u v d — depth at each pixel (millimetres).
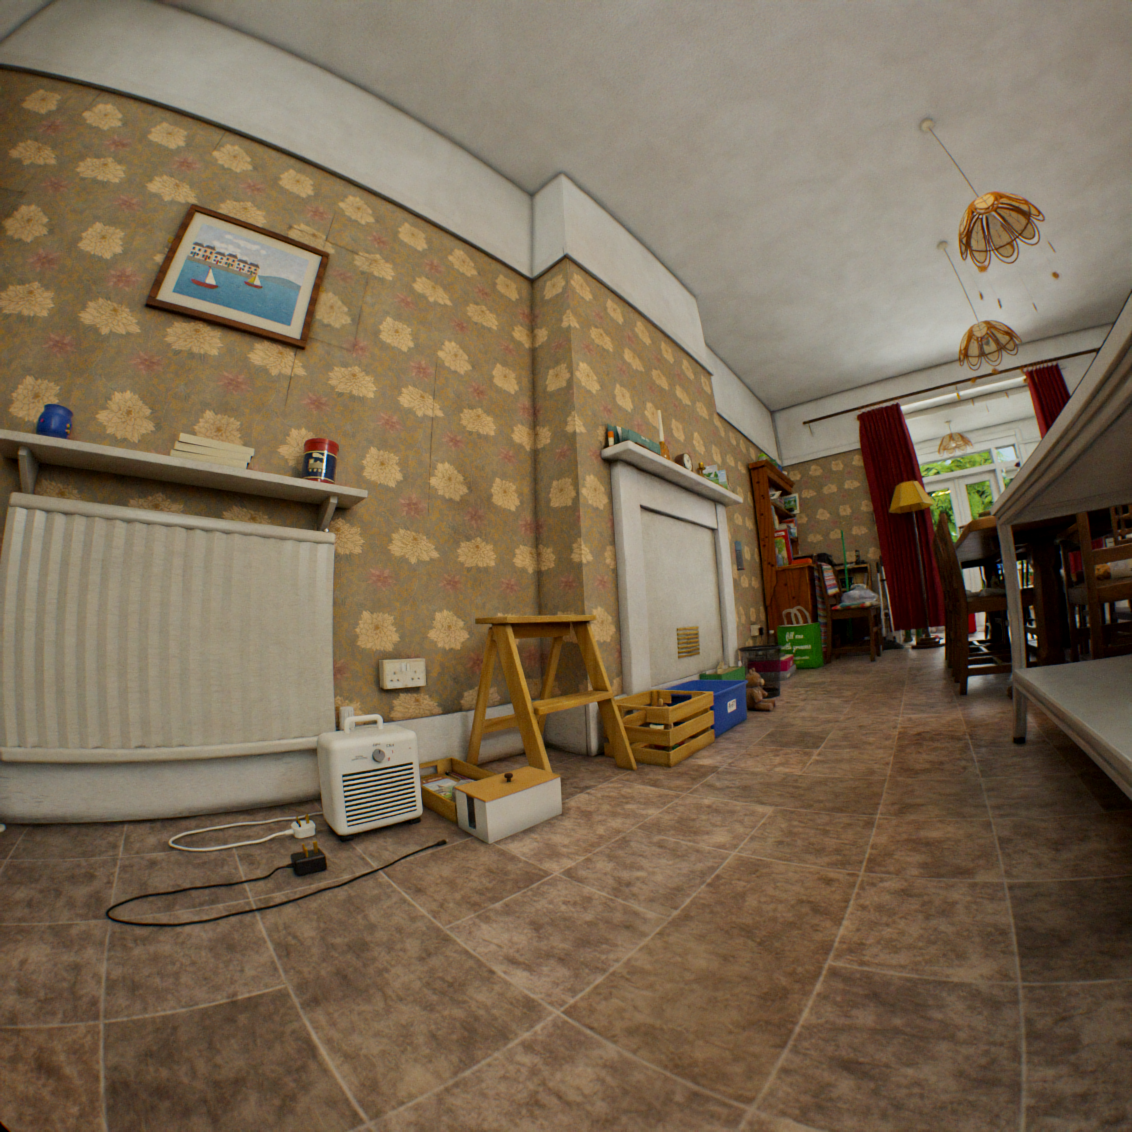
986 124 1237
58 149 523
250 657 951
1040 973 219
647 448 1870
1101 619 1405
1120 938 183
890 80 1222
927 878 500
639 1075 275
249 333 1071
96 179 650
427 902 618
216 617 905
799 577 3655
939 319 3057
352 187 1359
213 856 633
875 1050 233
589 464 1797
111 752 647
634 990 411
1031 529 1323
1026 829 508
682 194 2208
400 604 1368
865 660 3275
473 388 1721
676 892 638
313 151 1204
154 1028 210
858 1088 196
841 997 326
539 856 804
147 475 828
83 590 667
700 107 1616
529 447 1912
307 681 1051
